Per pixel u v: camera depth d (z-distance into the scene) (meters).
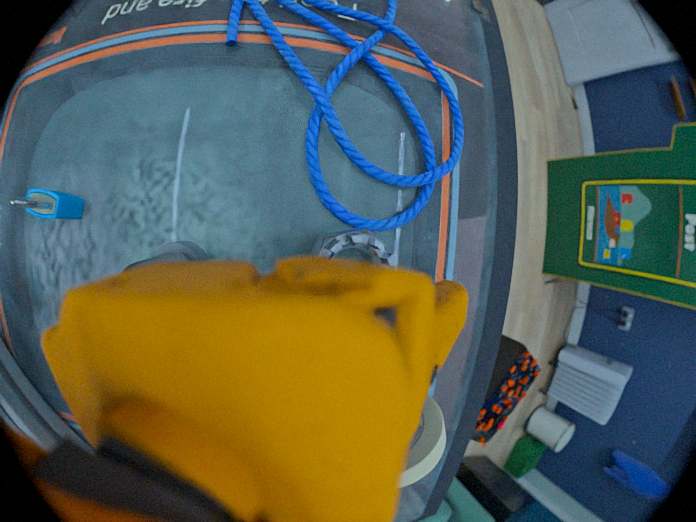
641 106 0.756
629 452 0.761
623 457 0.759
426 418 0.146
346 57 0.132
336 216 0.155
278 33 0.119
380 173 0.157
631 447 0.764
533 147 1.091
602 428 1.049
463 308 0.076
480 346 0.230
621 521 0.507
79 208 0.098
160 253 0.111
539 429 1.380
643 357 0.890
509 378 0.738
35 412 0.076
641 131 0.822
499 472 1.174
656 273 0.585
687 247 0.431
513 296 1.162
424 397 0.053
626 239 0.734
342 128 0.141
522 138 1.053
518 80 1.010
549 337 1.388
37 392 0.087
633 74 0.710
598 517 0.711
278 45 0.122
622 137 0.982
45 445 0.065
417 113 0.159
